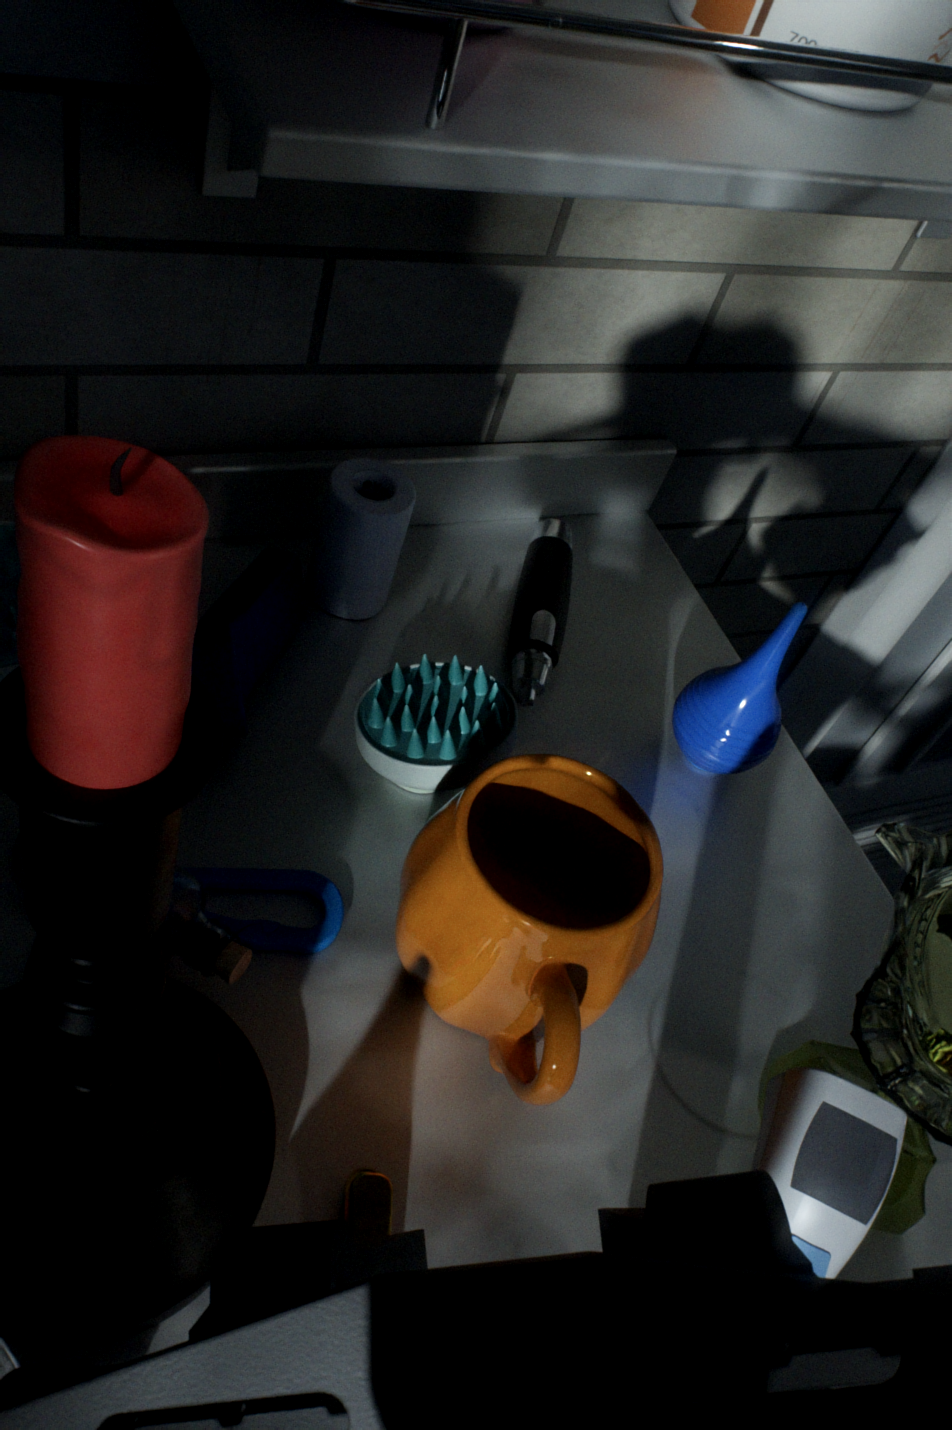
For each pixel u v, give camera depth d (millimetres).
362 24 346
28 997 311
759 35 392
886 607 1014
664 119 360
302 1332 147
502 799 504
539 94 347
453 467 655
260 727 561
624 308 631
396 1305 147
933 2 382
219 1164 402
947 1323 144
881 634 1050
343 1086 460
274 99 301
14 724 234
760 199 363
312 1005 478
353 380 603
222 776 538
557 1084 401
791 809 617
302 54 322
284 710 571
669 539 809
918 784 1380
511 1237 439
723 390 710
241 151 467
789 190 365
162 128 469
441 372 620
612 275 610
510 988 436
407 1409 145
